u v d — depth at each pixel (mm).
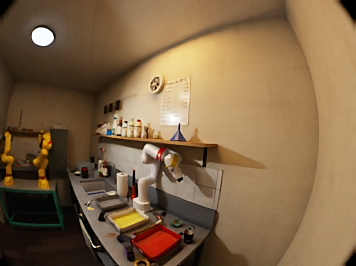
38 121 1547
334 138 237
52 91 1720
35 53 696
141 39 985
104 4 496
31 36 420
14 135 1095
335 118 226
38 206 1254
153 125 1156
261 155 602
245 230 590
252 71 638
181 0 542
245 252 548
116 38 929
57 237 886
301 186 432
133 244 510
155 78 1131
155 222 785
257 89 624
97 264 782
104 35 853
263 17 520
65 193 1736
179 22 768
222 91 766
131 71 1533
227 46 736
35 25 334
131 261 401
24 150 1290
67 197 1757
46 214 1197
